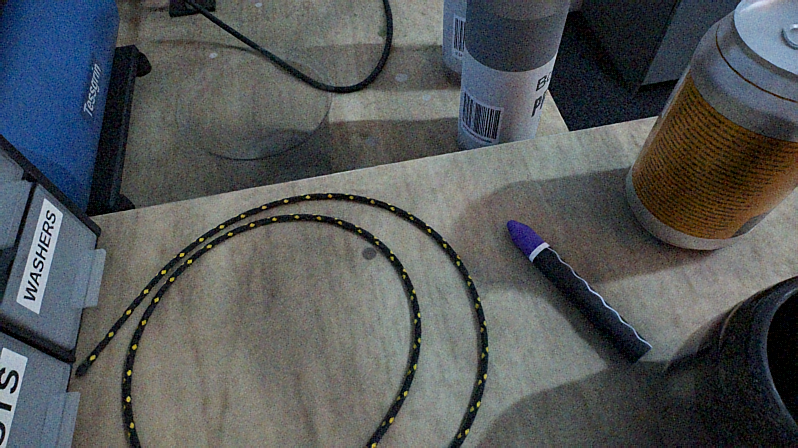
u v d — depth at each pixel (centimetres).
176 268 26.8
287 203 28.8
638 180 25.2
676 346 23.6
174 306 25.6
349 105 46.8
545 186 28.8
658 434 21.6
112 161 41.0
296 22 53.7
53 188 24.5
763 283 25.2
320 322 24.9
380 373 23.4
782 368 21.0
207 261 26.9
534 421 22.1
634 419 22.0
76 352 24.5
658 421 19.7
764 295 15.7
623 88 158.9
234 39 52.5
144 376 23.7
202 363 24.0
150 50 52.0
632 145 30.2
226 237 27.4
